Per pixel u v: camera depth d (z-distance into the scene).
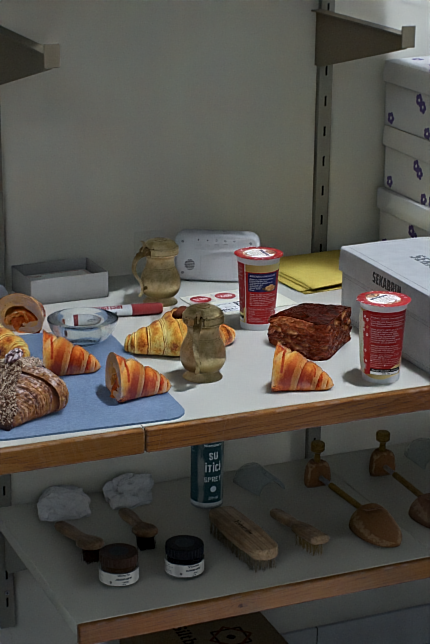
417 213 2.669
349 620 3.042
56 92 2.531
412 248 2.400
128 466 2.770
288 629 2.999
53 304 2.494
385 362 2.168
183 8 2.574
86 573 2.462
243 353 2.289
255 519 2.650
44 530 2.602
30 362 2.096
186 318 2.155
